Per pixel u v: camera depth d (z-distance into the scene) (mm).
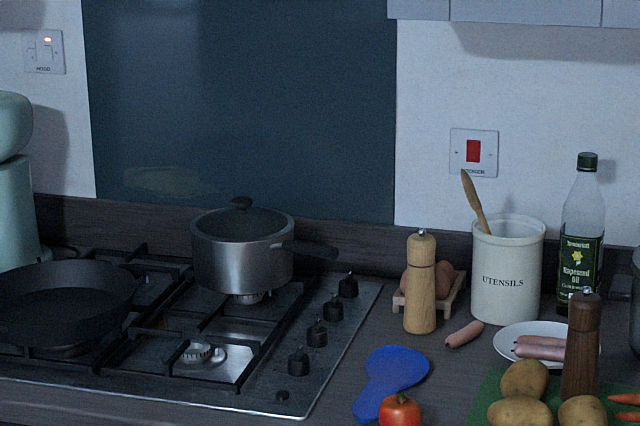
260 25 2103
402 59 2058
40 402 1755
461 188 2107
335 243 2191
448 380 1807
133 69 2201
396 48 2051
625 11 1616
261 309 2044
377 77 2074
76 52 2230
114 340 1890
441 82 2052
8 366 1852
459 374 1825
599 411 1604
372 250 2175
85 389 1782
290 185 2191
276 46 2107
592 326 1660
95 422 1726
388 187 2138
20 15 2237
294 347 1905
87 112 2267
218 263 1984
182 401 1741
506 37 1995
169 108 2207
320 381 1795
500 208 2099
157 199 2279
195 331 1964
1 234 2120
